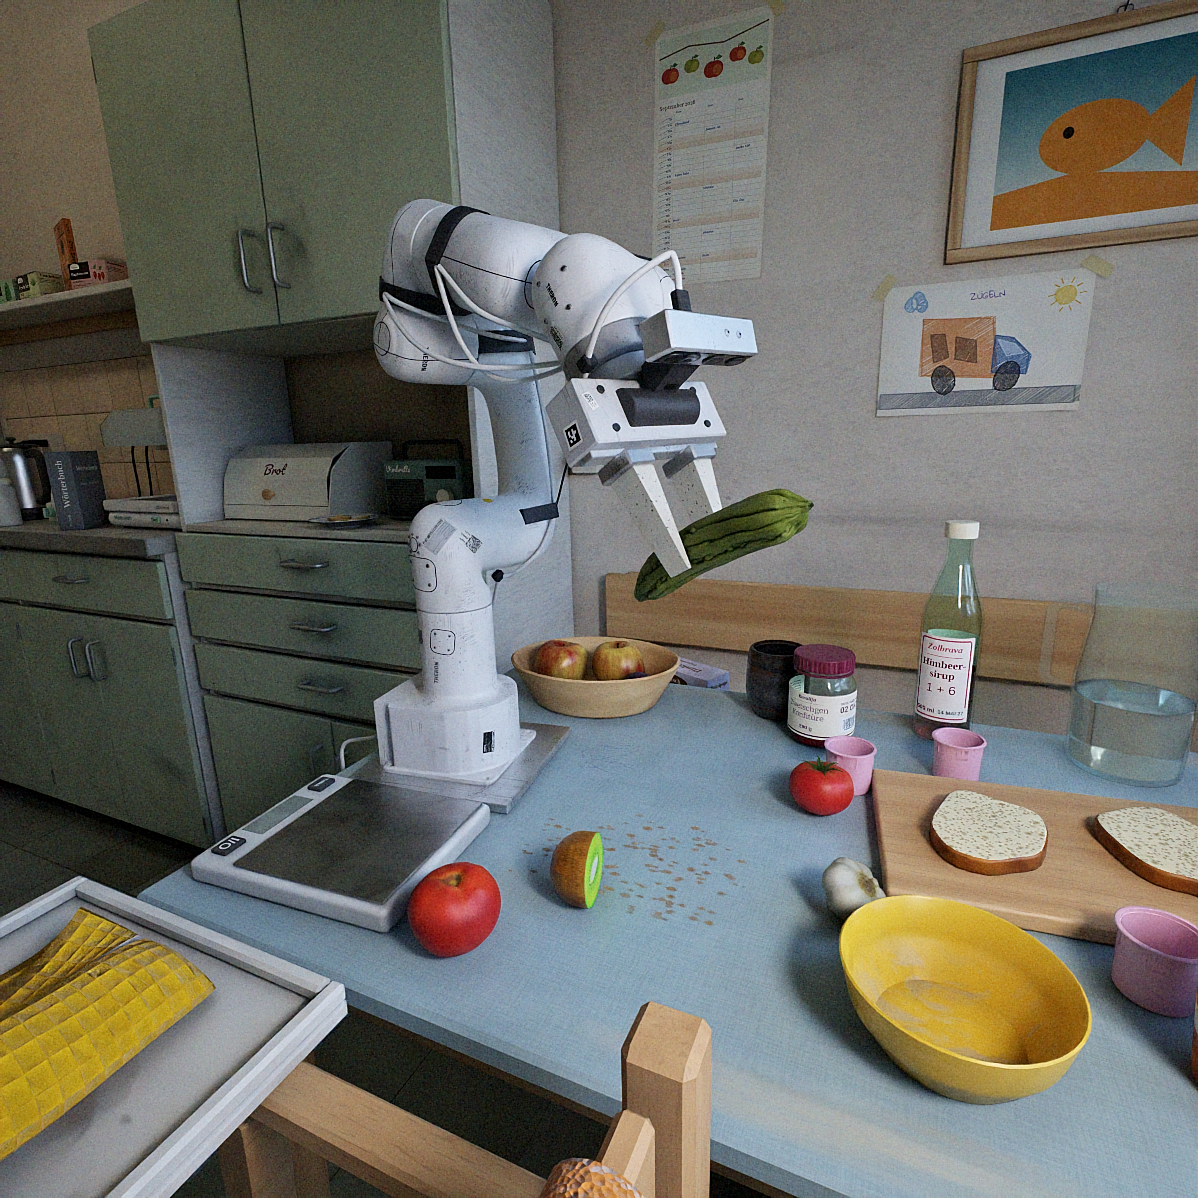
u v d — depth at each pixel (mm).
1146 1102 362
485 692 721
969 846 536
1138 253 1003
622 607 1428
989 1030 403
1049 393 1084
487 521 696
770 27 1132
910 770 718
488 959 474
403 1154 346
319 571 1350
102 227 1920
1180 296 994
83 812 2073
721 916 509
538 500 744
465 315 661
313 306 1207
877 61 1083
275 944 494
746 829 620
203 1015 419
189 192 1269
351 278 1159
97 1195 320
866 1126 353
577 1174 213
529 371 729
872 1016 370
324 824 603
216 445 1575
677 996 438
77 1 1768
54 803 2138
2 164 2041
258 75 1146
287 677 1463
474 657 705
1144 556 1082
